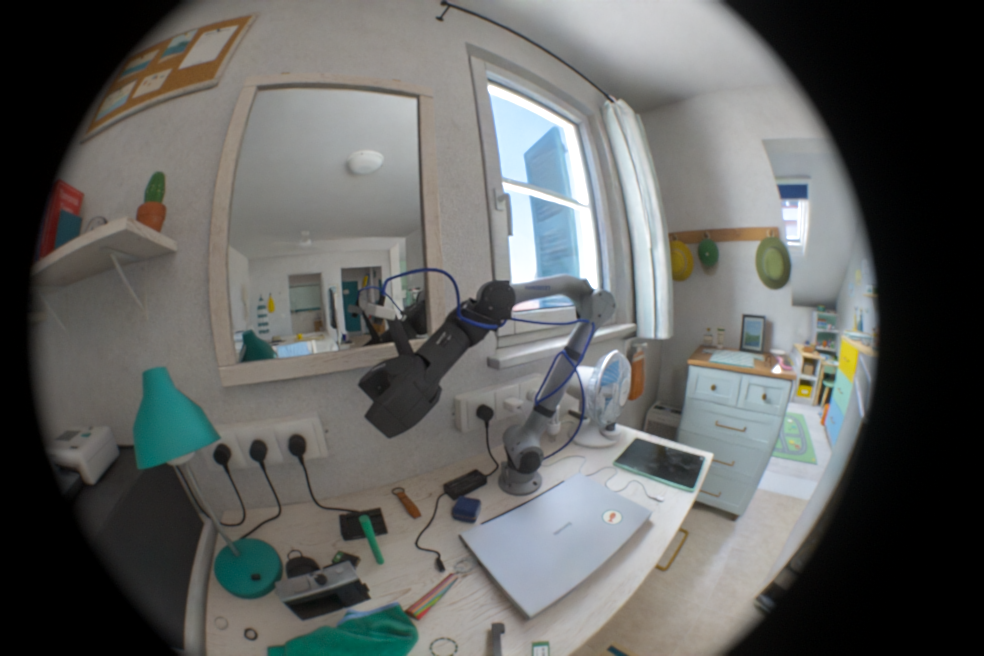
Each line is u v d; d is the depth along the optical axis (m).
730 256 0.922
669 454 0.502
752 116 0.432
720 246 0.970
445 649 0.168
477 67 0.645
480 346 0.683
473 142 0.626
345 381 0.526
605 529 0.335
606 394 0.651
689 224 1.126
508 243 0.745
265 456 0.389
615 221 1.048
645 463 0.502
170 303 0.325
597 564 0.265
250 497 0.415
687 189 1.068
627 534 0.305
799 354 1.107
